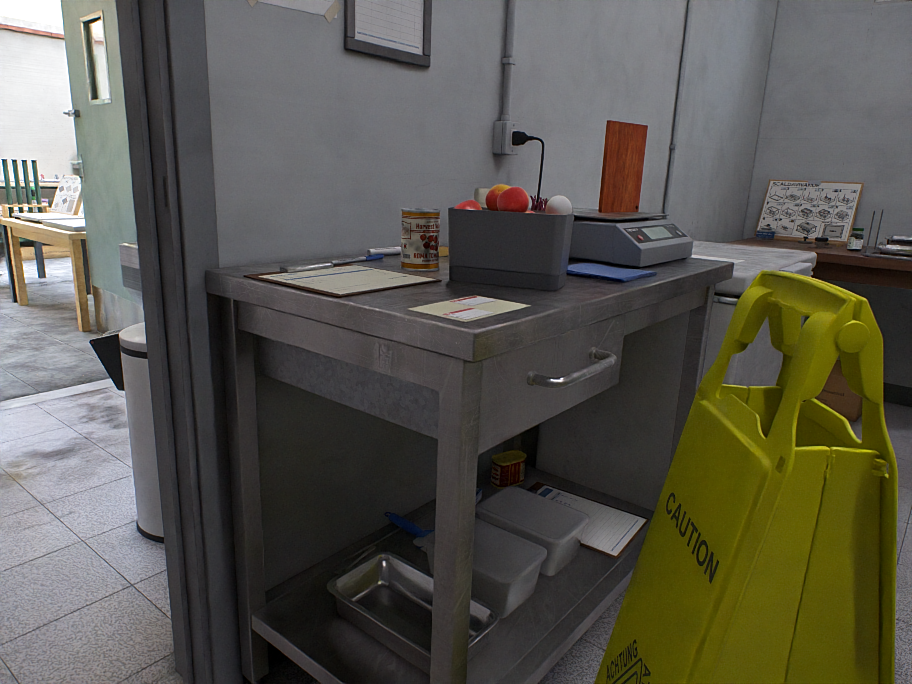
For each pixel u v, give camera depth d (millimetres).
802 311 688
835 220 3202
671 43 2403
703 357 1552
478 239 1046
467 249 1058
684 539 790
